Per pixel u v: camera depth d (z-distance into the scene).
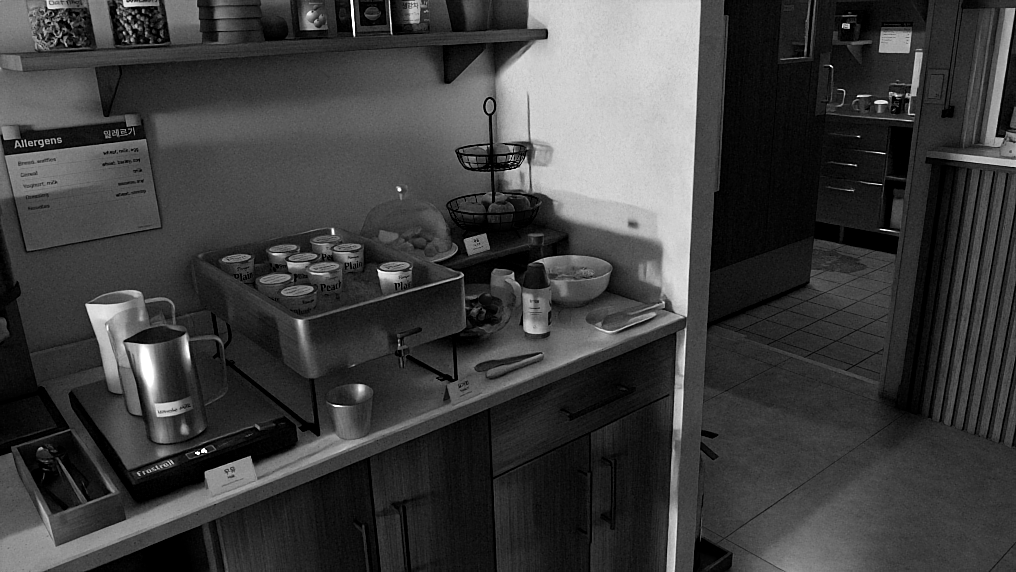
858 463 2.808
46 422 1.359
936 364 3.018
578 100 1.900
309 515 1.294
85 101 1.510
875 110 5.205
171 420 1.205
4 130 1.432
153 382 1.183
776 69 3.900
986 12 2.687
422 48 1.955
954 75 2.789
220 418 1.295
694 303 1.803
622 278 1.924
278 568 1.280
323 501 1.306
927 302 2.990
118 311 1.343
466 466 1.497
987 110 2.832
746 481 2.725
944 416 3.055
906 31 5.260
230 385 1.412
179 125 1.631
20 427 1.345
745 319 4.137
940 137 2.874
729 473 2.775
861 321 4.063
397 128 1.963
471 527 1.544
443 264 1.801
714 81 1.664
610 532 1.844
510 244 1.941
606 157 1.873
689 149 1.682
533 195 2.108
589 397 1.681
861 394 3.304
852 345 3.781
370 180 1.948
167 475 1.158
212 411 1.319
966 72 2.757
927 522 2.474
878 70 5.466
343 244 1.637
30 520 1.120
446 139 2.064
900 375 3.202
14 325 1.431
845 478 2.721
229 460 1.217
